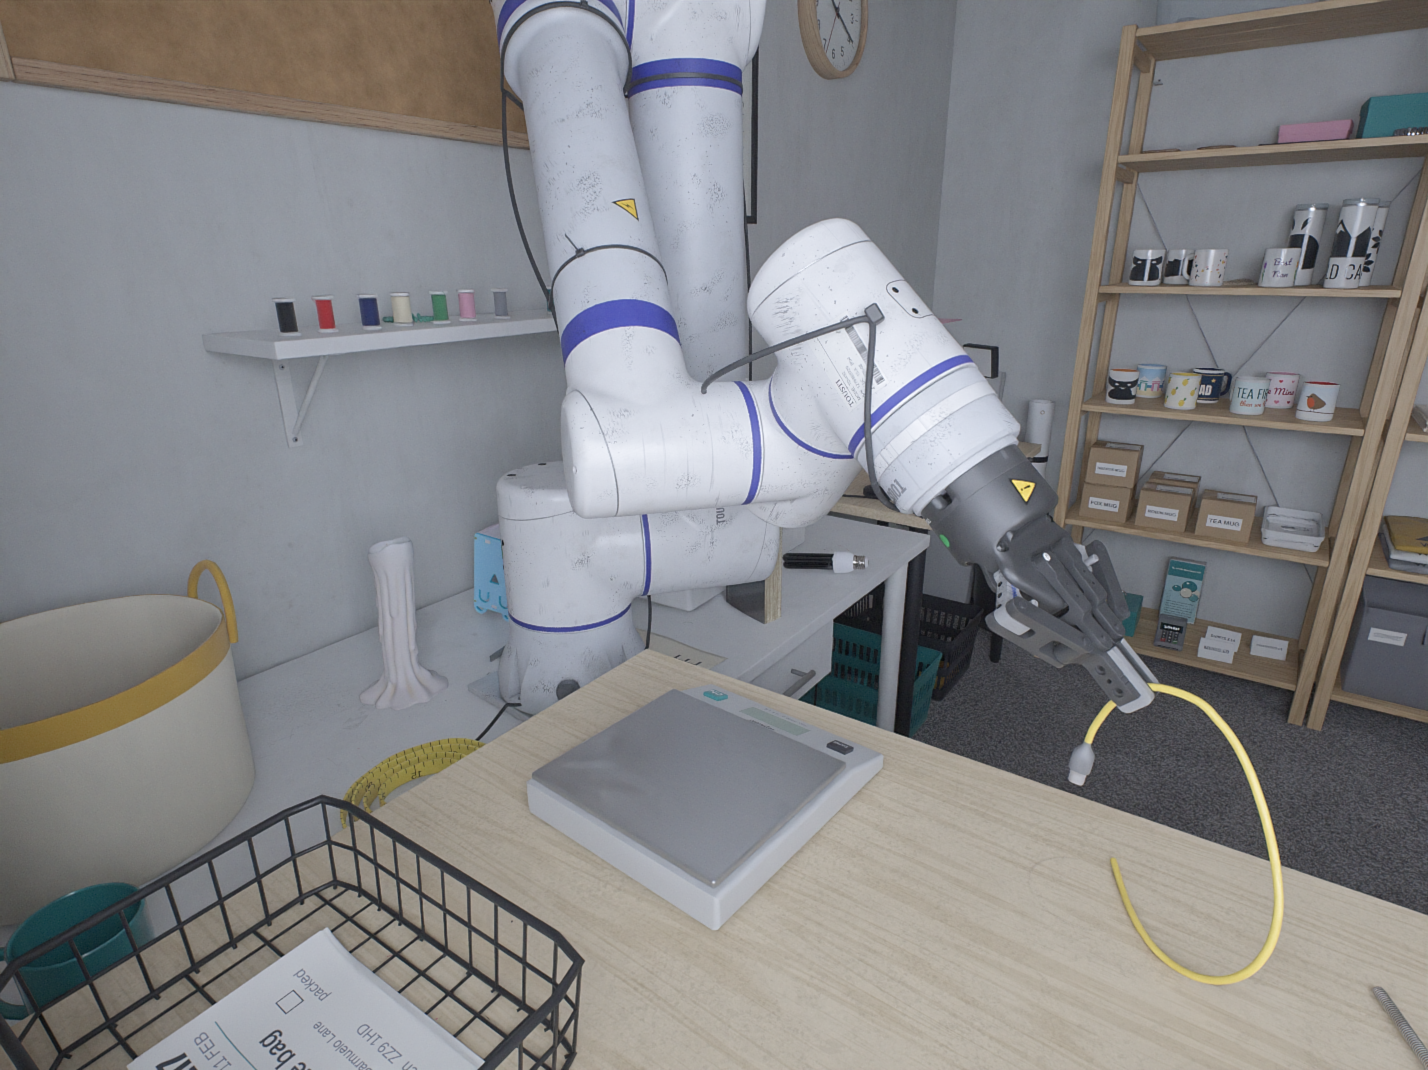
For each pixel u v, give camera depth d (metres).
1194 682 2.534
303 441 1.131
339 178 1.103
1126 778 2.074
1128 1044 0.435
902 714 1.964
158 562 1.008
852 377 0.512
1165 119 2.405
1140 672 0.485
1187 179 2.414
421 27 1.144
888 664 1.723
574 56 0.733
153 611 0.886
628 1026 0.448
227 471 1.055
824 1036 0.441
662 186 0.883
